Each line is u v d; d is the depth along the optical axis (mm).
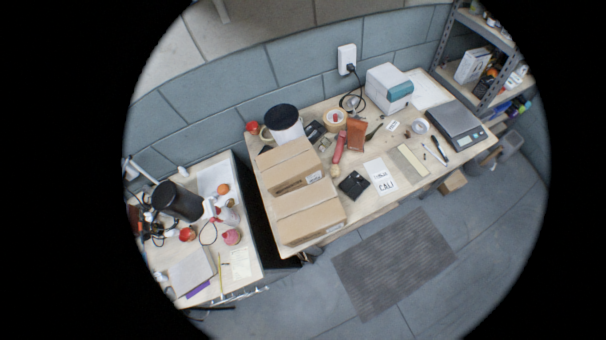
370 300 1201
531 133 1531
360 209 667
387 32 784
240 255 668
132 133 586
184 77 562
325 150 797
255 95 753
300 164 630
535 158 1569
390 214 1487
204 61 558
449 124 788
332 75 849
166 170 814
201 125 736
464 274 1236
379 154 775
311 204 561
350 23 683
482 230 1378
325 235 629
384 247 1366
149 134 638
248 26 541
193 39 492
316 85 854
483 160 1504
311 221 536
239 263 654
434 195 1545
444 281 1227
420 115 870
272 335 1108
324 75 830
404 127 839
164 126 651
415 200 1533
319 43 699
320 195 574
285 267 933
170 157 772
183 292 565
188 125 709
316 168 646
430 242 1363
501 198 1492
